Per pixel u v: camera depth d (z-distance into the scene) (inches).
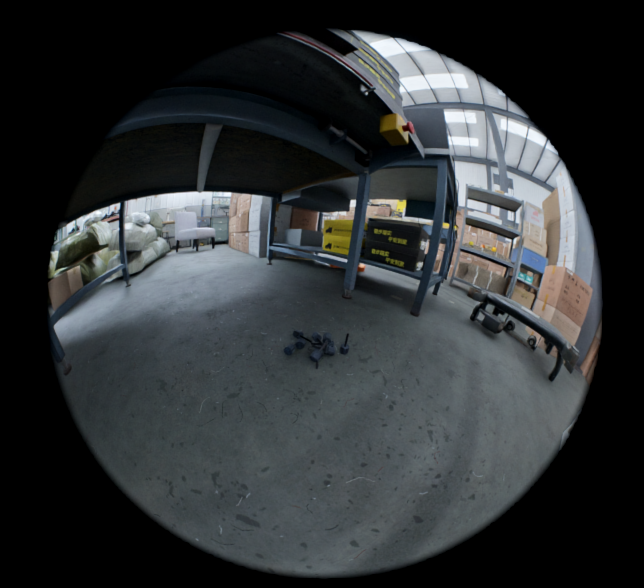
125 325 10.86
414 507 2.66
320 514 3.01
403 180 29.63
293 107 9.00
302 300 26.77
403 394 10.93
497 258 46.34
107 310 11.22
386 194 43.74
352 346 16.70
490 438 5.00
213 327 16.05
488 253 49.80
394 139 10.37
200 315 17.77
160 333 12.44
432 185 26.58
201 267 42.65
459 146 188.88
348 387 11.56
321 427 8.21
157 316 15.03
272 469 5.18
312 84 5.33
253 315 20.08
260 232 61.46
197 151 11.39
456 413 8.38
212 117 5.37
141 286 23.00
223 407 8.04
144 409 4.84
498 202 41.43
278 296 27.16
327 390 11.12
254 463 5.25
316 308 24.52
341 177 27.17
